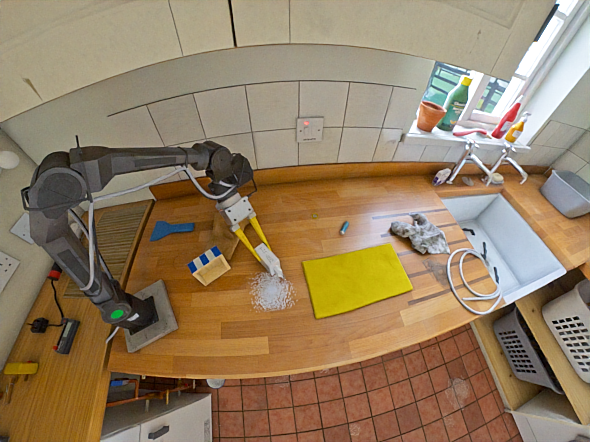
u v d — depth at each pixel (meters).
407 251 0.545
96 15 0.112
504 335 0.901
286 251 0.559
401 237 0.578
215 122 0.522
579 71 0.383
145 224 0.646
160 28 0.139
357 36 0.172
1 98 0.128
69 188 0.167
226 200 0.426
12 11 0.084
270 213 0.648
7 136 0.351
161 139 0.528
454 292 0.446
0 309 0.309
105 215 0.661
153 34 0.142
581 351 0.529
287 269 0.524
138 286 0.481
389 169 0.742
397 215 0.635
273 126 0.563
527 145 0.681
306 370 0.366
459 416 0.763
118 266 0.516
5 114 0.142
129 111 0.431
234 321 0.436
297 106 0.519
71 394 0.280
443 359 1.001
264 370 0.366
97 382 0.309
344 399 0.924
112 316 0.294
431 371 0.965
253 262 0.538
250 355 0.387
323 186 0.728
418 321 0.415
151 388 0.922
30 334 0.348
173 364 0.362
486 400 0.785
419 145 0.663
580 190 0.639
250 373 0.361
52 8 0.096
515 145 0.666
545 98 0.533
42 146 0.421
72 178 0.166
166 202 0.696
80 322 0.395
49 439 0.212
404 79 0.467
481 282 0.460
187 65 0.385
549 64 0.460
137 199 0.705
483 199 0.790
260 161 0.661
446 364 0.977
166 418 0.501
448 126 0.648
